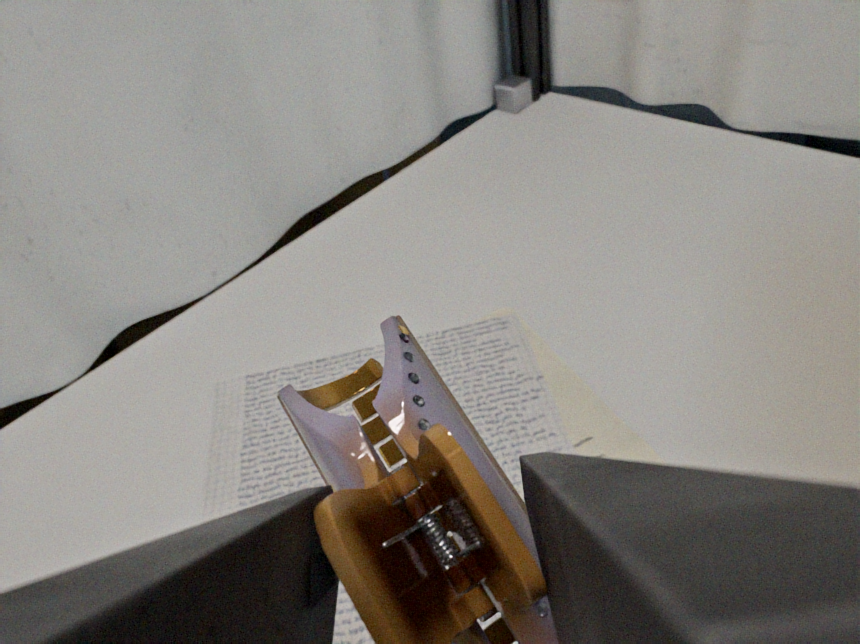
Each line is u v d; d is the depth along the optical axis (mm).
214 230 499
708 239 465
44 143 406
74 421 433
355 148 595
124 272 476
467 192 565
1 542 370
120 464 398
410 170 610
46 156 410
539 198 540
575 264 469
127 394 444
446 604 105
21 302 418
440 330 440
